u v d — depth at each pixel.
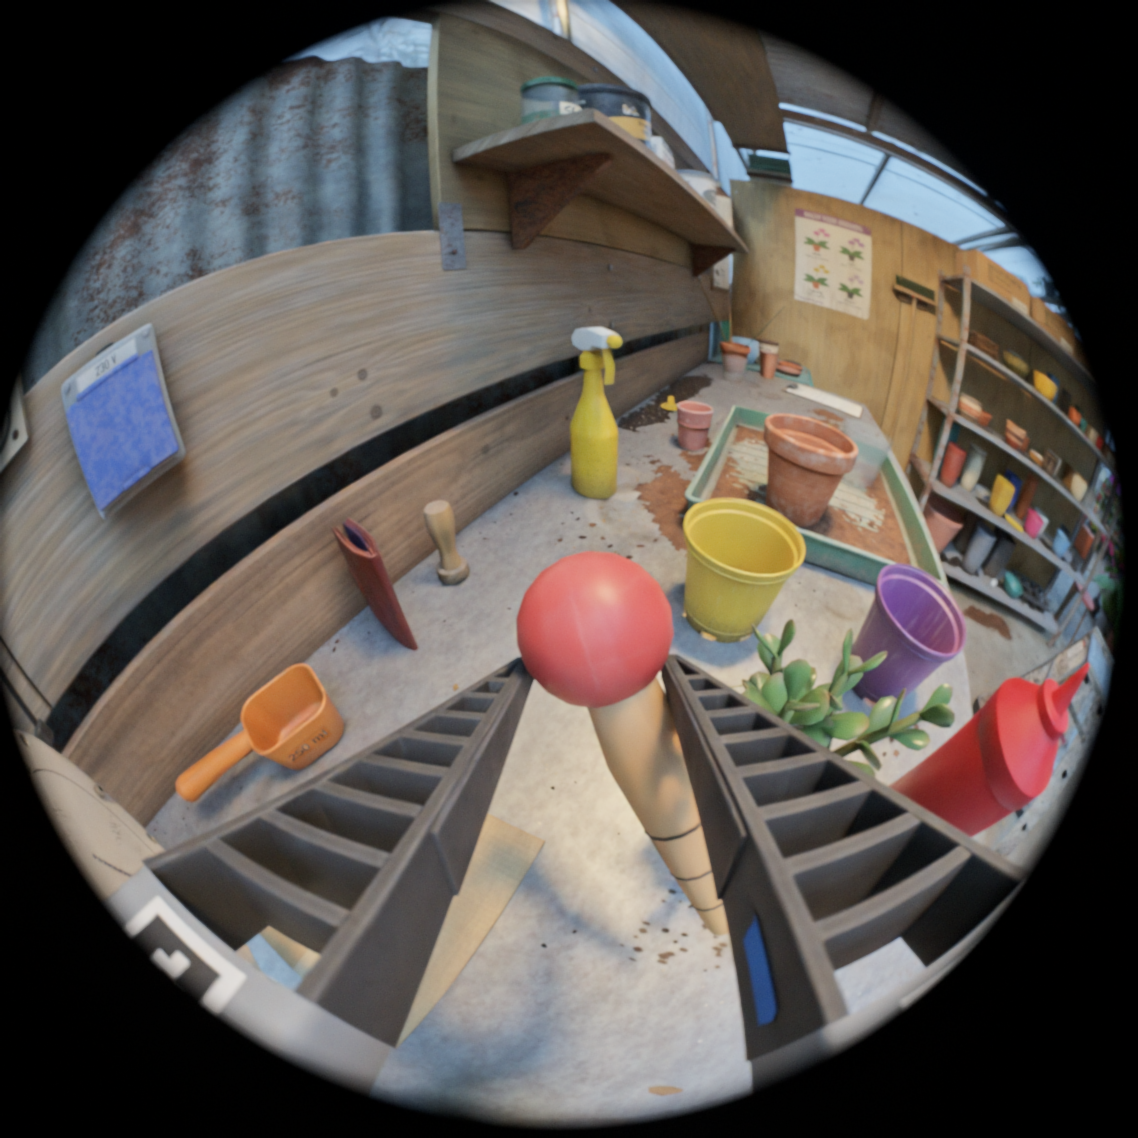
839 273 1.273
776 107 0.444
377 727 0.312
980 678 0.963
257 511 0.382
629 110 0.247
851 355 1.529
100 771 0.118
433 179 0.293
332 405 0.337
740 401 1.008
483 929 0.175
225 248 0.199
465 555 0.501
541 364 0.612
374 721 0.317
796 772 0.051
